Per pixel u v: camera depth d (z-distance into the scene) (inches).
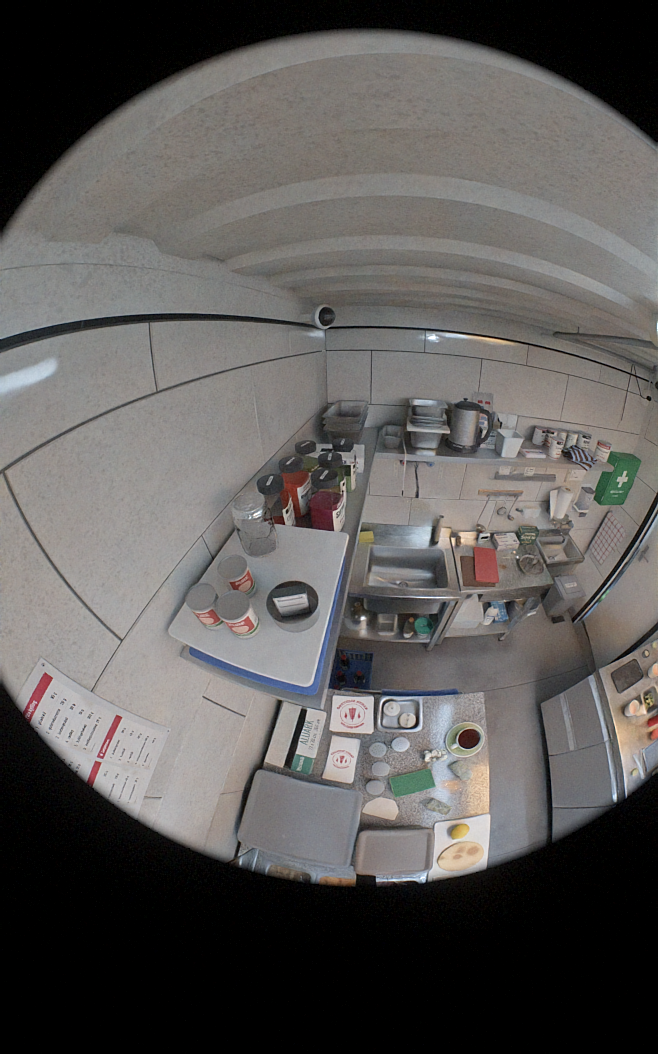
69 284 4.16
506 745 31.00
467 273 20.62
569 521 59.00
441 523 62.22
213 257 13.93
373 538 66.43
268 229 10.37
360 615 64.44
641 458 45.73
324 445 40.89
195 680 12.80
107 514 8.83
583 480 55.90
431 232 12.67
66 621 4.48
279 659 11.10
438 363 49.41
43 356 4.14
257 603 14.56
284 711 24.22
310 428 45.72
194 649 12.39
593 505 58.86
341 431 43.74
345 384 53.72
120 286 7.34
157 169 2.55
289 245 14.75
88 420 7.60
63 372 5.52
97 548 7.81
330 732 23.03
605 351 37.28
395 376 51.76
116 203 2.92
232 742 13.61
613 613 47.19
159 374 12.30
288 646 11.98
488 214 7.86
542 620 67.98
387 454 45.48
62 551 5.51
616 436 48.71
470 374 49.42
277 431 31.97
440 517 63.06
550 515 56.78
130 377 10.01
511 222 7.97
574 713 24.15
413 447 47.84
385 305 44.70
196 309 14.28
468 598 61.07
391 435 51.76
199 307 14.53
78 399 6.73
